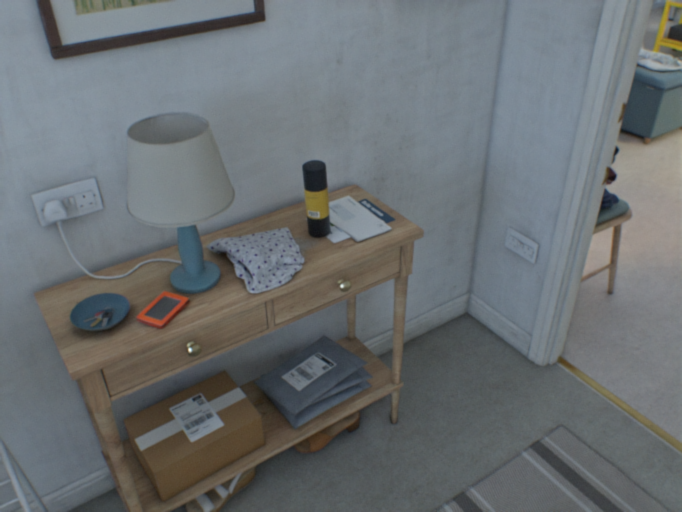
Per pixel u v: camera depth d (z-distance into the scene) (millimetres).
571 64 1872
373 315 2364
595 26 1766
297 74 1683
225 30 1513
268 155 1754
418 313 2522
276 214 1820
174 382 1960
